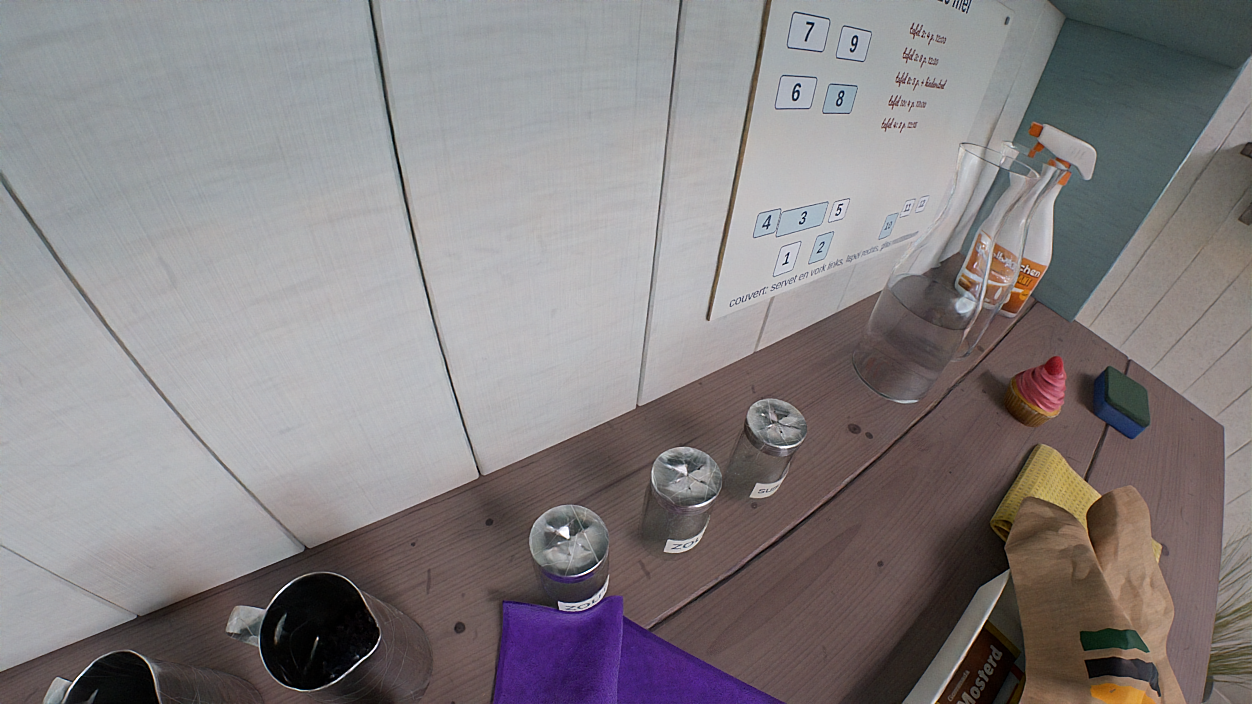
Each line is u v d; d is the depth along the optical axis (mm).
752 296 395
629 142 238
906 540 321
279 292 182
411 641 227
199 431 193
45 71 86
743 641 270
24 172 95
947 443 395
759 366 462
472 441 322
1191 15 214
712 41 220
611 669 245
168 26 101
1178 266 705
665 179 270
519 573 299
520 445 355
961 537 321
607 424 400
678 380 423
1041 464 358
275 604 187
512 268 250
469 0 152
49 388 134
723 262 342
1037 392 394
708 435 396
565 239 258
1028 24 384
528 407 332
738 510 343
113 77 99
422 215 202
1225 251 612
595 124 220
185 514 213
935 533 325
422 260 218
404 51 152
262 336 188
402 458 292
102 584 199
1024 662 240
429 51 157
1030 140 539
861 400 433
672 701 240
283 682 161
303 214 169
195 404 184
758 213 328
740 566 312
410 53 154
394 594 279
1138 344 827
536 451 371
